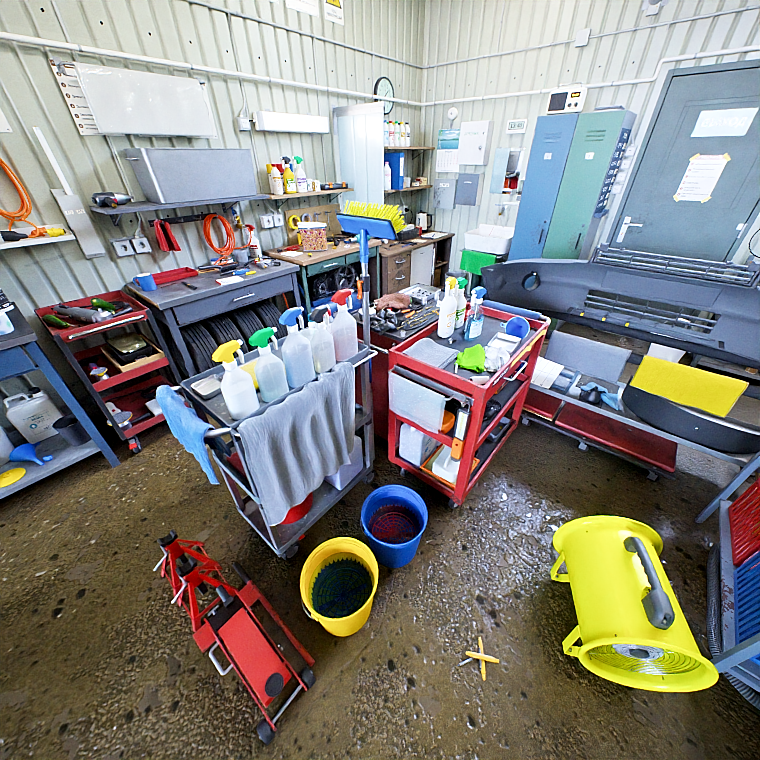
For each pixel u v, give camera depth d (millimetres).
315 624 1290
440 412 1491
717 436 1582
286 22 2297
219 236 2460
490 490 1797
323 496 1611
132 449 2069
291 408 1024
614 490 1791
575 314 2049
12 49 1495
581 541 1230
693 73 2292
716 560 1444
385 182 3294
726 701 1099
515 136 3125
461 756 1004
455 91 3281
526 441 2101
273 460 1046
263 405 1075
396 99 3208
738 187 2392
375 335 1576
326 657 1206
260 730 1010
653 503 1722
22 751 1019
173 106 1916
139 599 1366
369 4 2700
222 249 2514
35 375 1949
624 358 1661
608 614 1018
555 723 1060
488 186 3474
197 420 937
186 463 1972
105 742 1034
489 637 1250
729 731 1043
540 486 1815
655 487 1805
